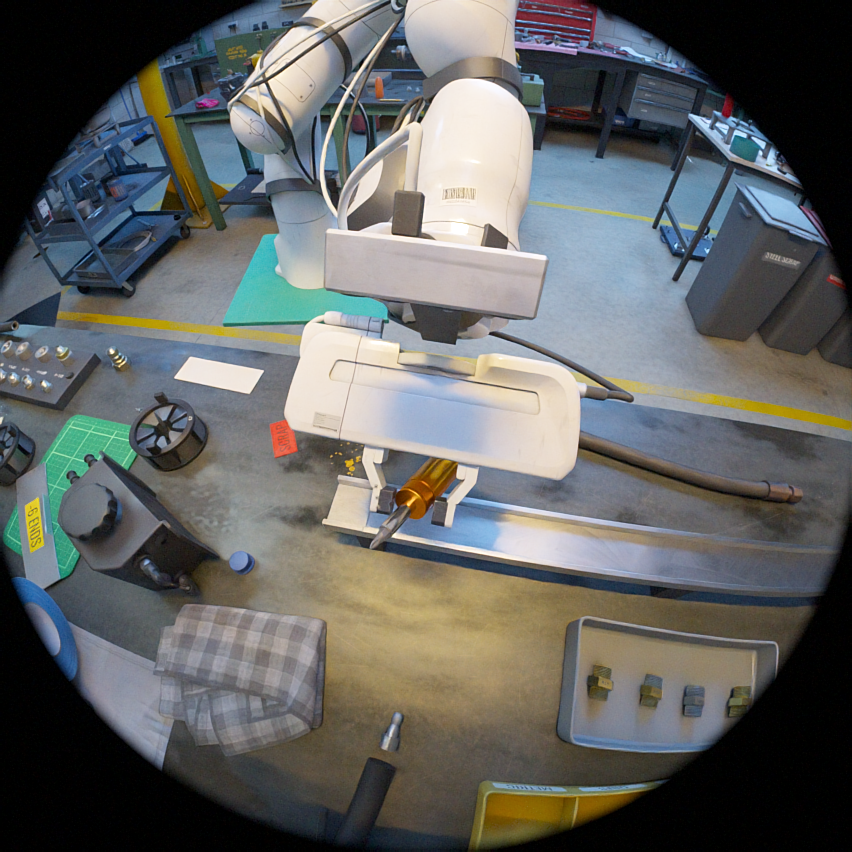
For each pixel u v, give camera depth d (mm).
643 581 377
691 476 489
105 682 360
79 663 367
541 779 321
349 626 410
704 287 1927
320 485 510
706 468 516
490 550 394
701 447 536
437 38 311
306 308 769
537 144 3435
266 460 532
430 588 434
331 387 261
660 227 2602
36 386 592
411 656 393
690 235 2527
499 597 427
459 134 235
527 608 419
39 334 707
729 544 395
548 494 499
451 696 370
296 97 501
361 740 346
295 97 501
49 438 554
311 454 537
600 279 2242
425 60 339
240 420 572
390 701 367
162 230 2421
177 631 388
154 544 360
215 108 1933
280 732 339
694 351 1894
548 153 3432
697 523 470
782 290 1626
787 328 1787
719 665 367
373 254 151
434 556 455
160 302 2173
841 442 533
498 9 295
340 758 336
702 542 402
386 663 389
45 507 468
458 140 235
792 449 530
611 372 1809
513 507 421
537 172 3153
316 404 261
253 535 470
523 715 357
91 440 547
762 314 1767
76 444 543
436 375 256
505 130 237
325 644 399
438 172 240
